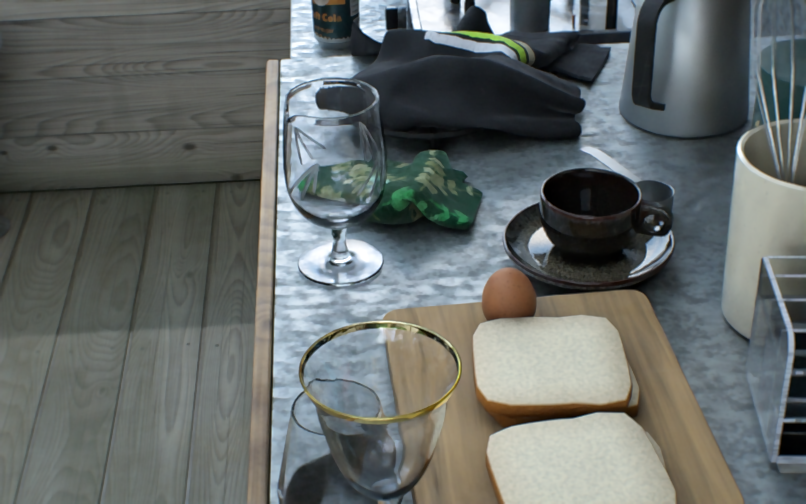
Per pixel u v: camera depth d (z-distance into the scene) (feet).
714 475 3.099
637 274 3.814
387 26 6.027
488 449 3.065
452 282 3.896
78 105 10.062
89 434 7.974
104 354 8.633
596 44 5.613
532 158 4.506
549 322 3.472
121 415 8.116
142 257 9.597
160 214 10.085
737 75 4.535
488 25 5.202
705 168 4.421
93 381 8.400
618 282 3.745
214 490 7.543
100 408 8.176
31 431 8.011
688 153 4.509
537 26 5.999
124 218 10.048
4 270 9.490
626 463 3.014
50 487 7.596
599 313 3.647
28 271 9.472
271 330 3.720
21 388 8.359
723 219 4.151
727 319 3.679
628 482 2.962
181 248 9.679
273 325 3.756
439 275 3.928
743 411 3.381
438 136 4.518
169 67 9.945
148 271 9.436
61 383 8.391
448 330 3.598
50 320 8.965
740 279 3.567
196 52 9.895
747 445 3.273
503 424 3.249
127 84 9.996
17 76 9.908
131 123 10.167
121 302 9.122
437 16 6.191
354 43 5.184
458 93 4.542
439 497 3.060
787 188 3.328
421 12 6.235
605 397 3.210
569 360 3.335
